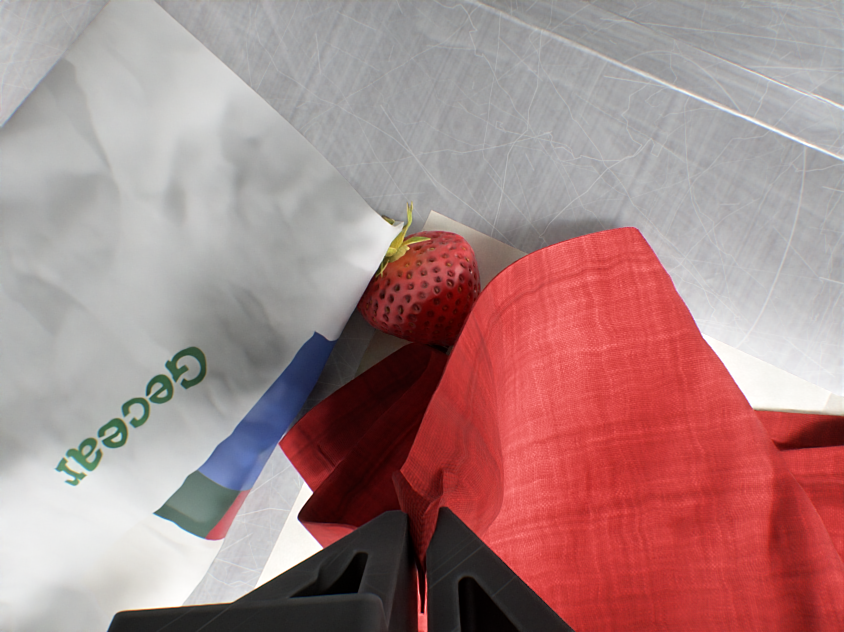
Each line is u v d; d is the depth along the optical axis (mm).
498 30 231
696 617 201
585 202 228
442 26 233
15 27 247
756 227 223
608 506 215
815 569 197
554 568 219
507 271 190
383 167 234
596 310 214
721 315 223
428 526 115
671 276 225
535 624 97
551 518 220
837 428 218
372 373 231
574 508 218
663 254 225
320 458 230
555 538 220
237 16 240
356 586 106
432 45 233
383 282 201
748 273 223
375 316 202
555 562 219
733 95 258
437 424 133
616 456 217
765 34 257
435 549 112
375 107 235
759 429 209
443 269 196
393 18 235
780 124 256
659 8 261
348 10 236
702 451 210
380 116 235
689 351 212
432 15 233
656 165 226
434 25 233
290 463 236
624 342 216
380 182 234
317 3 237
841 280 220
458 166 232
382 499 227
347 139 235
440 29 233
